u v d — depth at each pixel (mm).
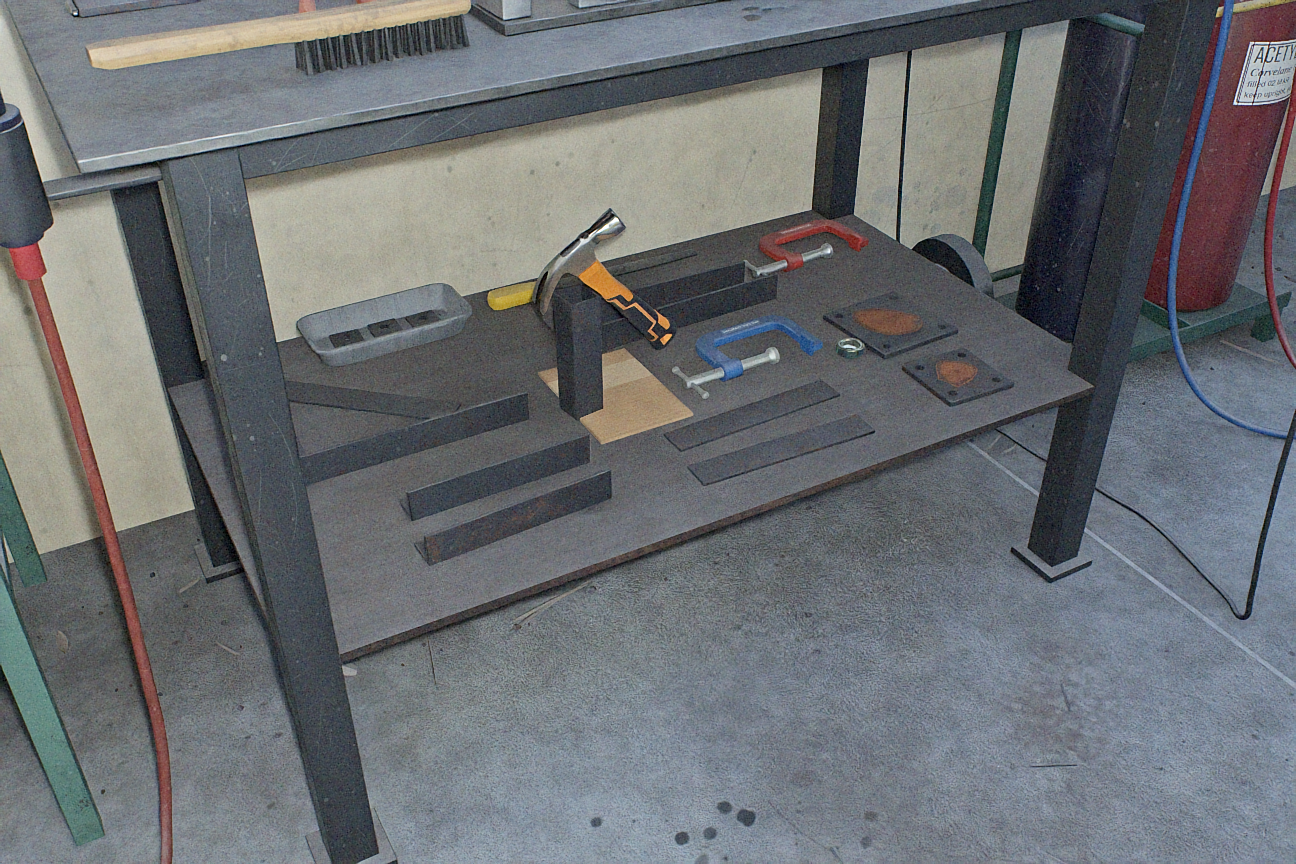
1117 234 1455
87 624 1660
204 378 1582
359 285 1812
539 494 1311
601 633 1640
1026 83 2263
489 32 997
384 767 1456
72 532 1789
